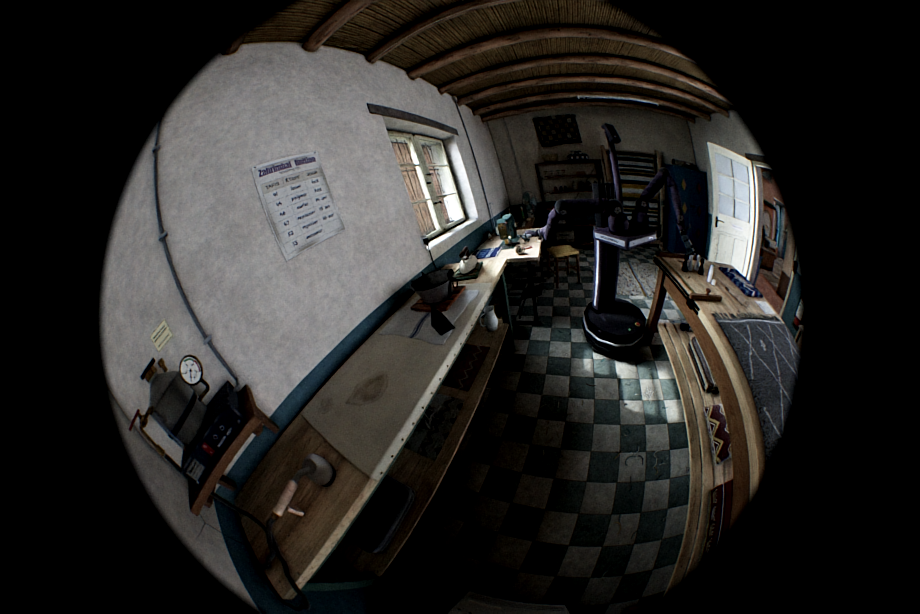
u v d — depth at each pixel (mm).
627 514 431
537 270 3042
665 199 1976
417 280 1099
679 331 975
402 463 879
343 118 667
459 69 1041
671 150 1271
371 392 658
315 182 662
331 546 227
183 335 251
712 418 349
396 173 1102
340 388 714
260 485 341
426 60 806
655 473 518
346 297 900
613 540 346
